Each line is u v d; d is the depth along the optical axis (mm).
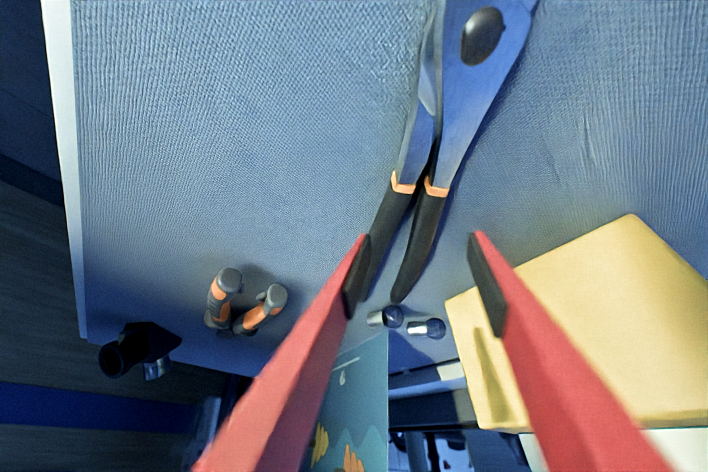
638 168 128
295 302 252
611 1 82
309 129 116
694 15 84
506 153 123
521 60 94
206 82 102
